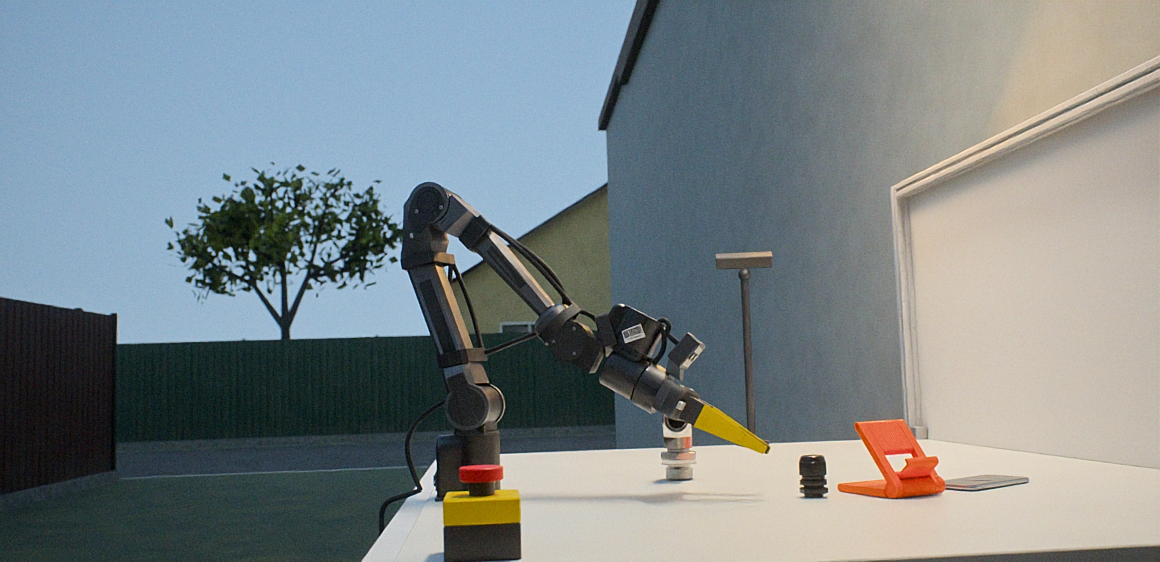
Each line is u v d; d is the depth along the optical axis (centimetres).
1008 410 182.8
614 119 1016.4
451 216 134.3
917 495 119.9
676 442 147.0
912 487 118.9
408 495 133.6
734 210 485.1
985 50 227.6
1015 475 139.8
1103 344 154.0
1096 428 156.3
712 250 540.1
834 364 339.9
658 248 736.5
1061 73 196.7
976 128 232.9
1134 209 145.9
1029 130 168.4
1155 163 141.1
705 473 156.7
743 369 474.3
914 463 118.2
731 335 498.4
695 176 584.0
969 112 236.2
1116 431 151.3
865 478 142.1
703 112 555.6
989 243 188.4
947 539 89.4
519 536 86.1
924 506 111.3
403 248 136.8
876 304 299.4
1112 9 179.7
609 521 107.4
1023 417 177.7
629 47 816.1
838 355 335.5
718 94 515.2
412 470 134.7
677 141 642.9
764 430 437.2
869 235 303.8
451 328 134.6
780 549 87.0
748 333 215.6
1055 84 198.9
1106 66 181.9
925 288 216.5
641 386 128.1
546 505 122.9
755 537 93.9
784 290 399.8
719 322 526.5
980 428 193.4
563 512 115.9
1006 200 181.8
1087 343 158.1
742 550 87.2
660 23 701.2
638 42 793.3
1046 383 170.1
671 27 655.4
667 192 688.4
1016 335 179.4
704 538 94.2
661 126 708.0
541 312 132.8
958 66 241.4
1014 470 146.5
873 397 303.8
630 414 939.4
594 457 195.7
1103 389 154.3
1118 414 150.7
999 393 185.9
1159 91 139.9
